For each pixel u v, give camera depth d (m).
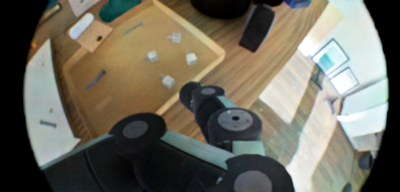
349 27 0.731
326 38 1.009
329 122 1.044
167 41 0.220
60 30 0.217
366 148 0.805
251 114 0.072
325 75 1.200
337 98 1.122
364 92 0.810
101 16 0.224
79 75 0.186
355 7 0.571
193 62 0.205
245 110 0.076
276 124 0.989
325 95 1.132
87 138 0.162
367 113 0.683
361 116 0.753
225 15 0.206
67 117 0.154
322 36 0.988
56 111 0.148
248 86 0.213
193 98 0.102
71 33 0.170
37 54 0.172
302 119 1.023
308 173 0.880
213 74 0.213
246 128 0.062
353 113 0.837
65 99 0.173
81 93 0.177
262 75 0.222
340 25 0.800
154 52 0.198
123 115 0.177
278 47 0.247
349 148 0.977
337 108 1.106
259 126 0.063
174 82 0.196
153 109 0.184
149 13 0.238
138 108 0.182
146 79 0.196
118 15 0.227
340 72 1.040
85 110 0.170
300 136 0.976
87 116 0.167
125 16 0.218
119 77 0.193
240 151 0.051
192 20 0.245
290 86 1.106
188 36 0.227
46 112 0.143
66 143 0.137
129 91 0.188
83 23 0.183
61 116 0.148
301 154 0.929
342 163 0.920
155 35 0.222
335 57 1.012
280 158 0.909
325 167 0.901
